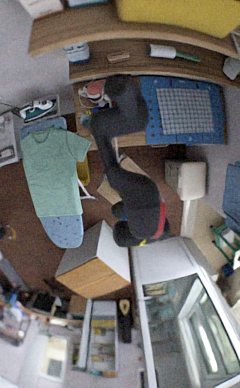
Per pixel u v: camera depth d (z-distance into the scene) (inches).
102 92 24.41
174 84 29.95
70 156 36.08
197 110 32.31
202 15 3.53
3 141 36.55
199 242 90.52
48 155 35.54
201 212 82.01
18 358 41.82
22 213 79.08
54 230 43.77
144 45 14.83
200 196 52.95
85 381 38.04
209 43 6.02
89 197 75.13
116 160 16.75
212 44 6.02
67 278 57.17
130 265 94.80
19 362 38.17
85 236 76.54
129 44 14.77
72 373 43.67
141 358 56.81
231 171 28.78
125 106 12.36
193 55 15.09
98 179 73.34
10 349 47.29
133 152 69.22
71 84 30.39
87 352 62.63
